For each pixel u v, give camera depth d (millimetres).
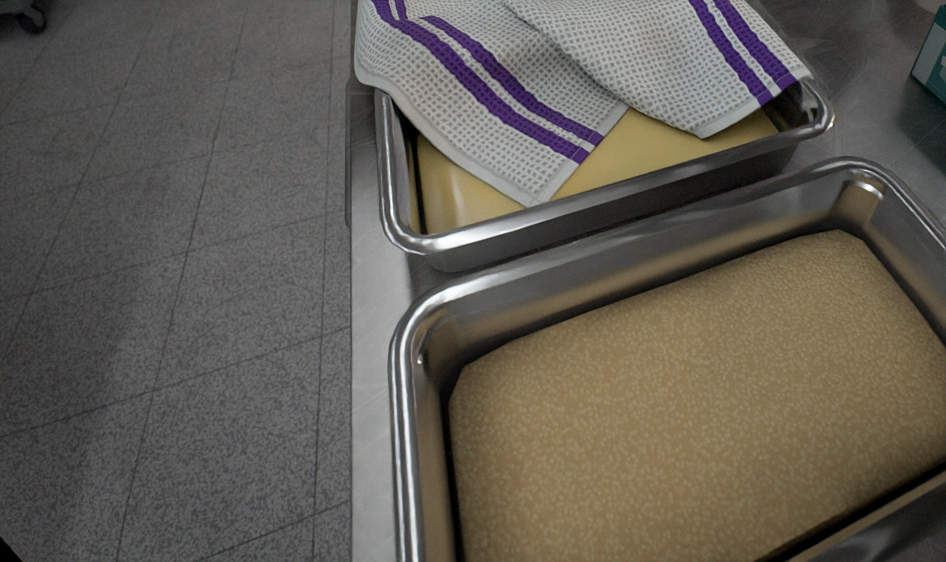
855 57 570
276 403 1077
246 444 1024
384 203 350
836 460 286
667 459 288
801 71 452
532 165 431
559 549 256
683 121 459
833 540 237
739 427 297
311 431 1043
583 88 495
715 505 274
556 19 482
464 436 291
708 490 279
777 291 357
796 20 617
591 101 486
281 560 902
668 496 275
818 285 362
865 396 309
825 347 327
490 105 468
